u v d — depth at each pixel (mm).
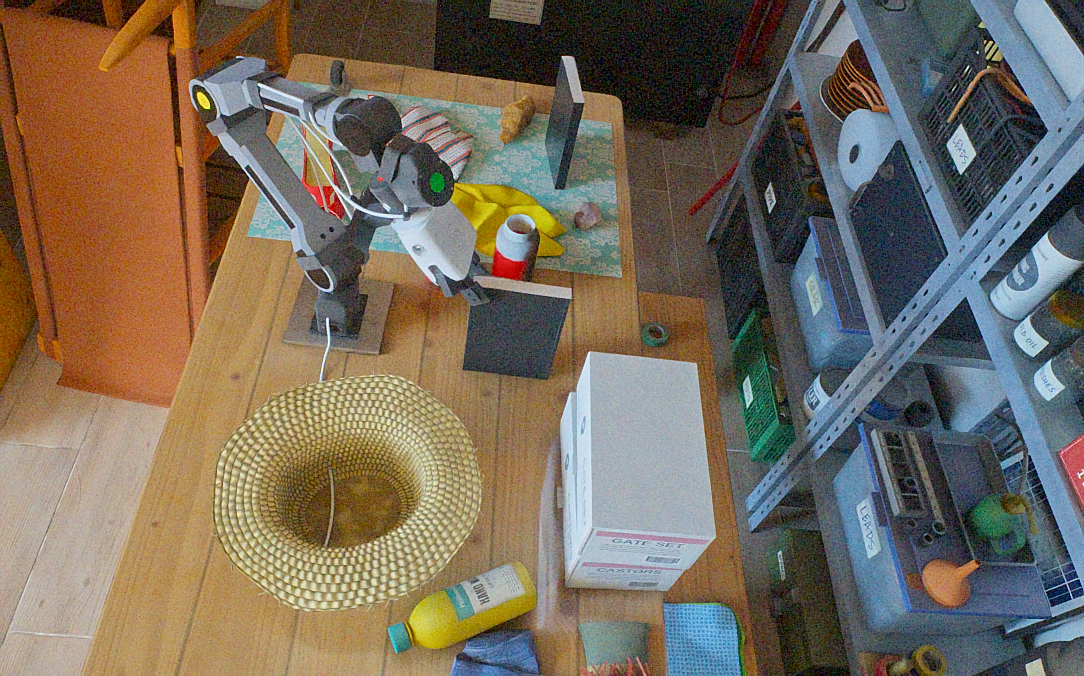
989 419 1684
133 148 1655
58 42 1535
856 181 1720
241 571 951
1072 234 1072
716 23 2592
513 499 1155
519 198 1533
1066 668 1255
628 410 1018
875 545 1500
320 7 3139
